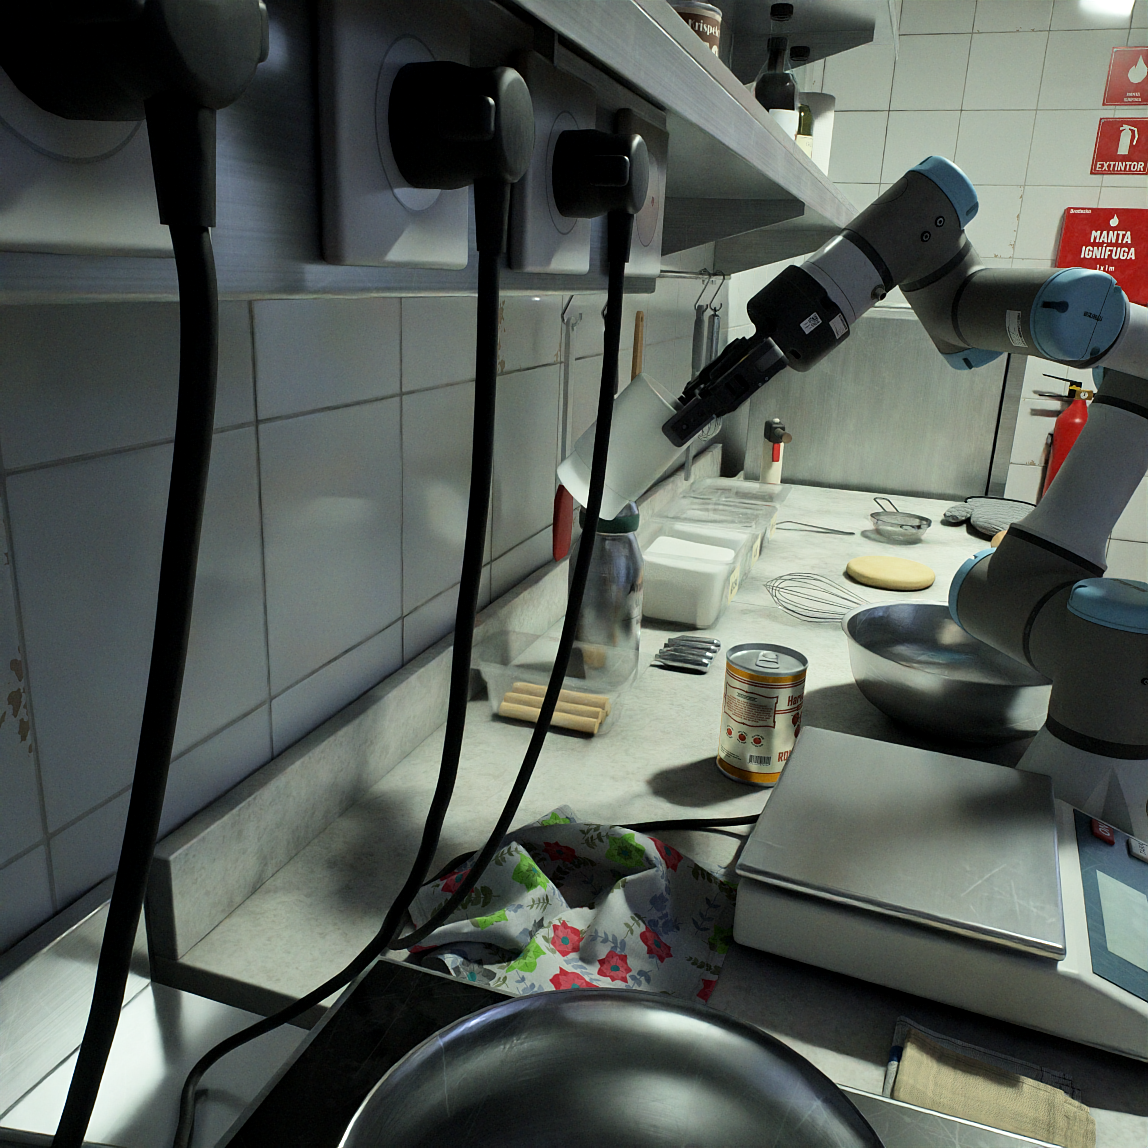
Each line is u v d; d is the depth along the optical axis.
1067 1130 0.528
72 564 0.541
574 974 0.618
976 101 2.909
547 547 1.279
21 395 0.496
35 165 0.182
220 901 0.669
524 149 0.305
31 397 0.501
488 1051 0.350
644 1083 0.367
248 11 0.180
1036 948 0.573
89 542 0.550
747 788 0.883
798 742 0.809
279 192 0.265
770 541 1.727
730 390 0.781
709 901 0.703
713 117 0.517
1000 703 0.910
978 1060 0.572
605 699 0.993
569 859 0.732
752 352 0.744
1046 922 0.591
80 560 0.546
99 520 0.555
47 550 0.524
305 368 0.722
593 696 0.945
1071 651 0.804
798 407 2.215
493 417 0.328
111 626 0.574
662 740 0.968
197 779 0.667
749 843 0.661
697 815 0.835
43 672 0.532
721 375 0.775
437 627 0.995
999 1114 0.534
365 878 0.730
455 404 0.967
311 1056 0.436
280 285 0.271
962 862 0.649
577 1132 0.375
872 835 0.676
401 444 0.874
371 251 0.295
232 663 0.687
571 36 0.316
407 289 0.337
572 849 0.718
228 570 0.669
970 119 2.925
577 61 0.458
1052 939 0.576
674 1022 0.356
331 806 0.794
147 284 0.225
